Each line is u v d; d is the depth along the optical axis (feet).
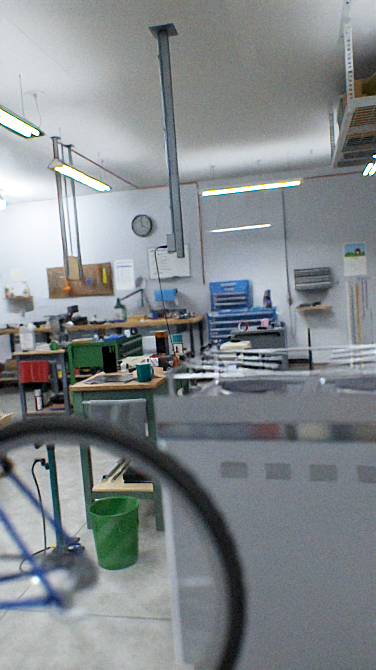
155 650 6.133
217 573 3.167
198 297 24.391
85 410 9.286
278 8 9.382
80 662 6.027
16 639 6.527
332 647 4.701
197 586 5.033
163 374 9.569
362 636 4.610
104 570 8.013
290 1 9.179
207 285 24.250
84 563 3.574
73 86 12.126
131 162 19.513
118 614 6.880
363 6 9.536
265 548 4.791
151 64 11.283
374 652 4.594
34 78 11.541
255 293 23.820
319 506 4.605
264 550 4.796
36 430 3.314
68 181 21.862
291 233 23.226
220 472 4.845
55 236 25.599
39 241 25.802
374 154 14.710
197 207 23.906
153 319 23.528
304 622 4.754
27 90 12.165
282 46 10.899
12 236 26.081
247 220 23.575
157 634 6.418
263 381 6.442
